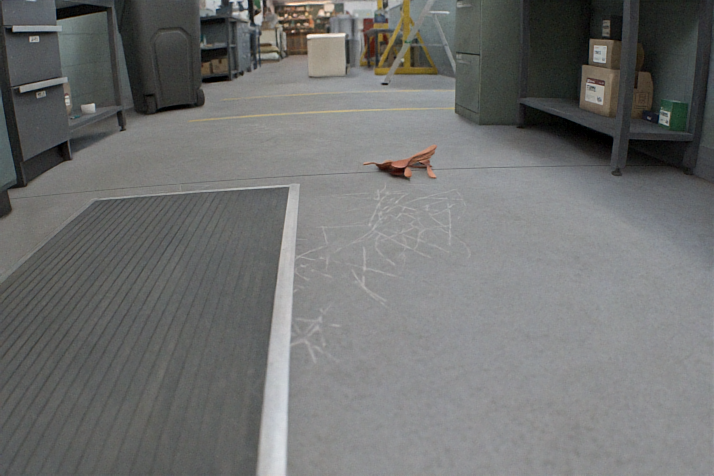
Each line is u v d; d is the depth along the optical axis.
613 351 0.664
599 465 0.469
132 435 0.519
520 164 1.695
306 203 1.323
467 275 0.914
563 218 1.186
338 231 1.131
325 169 1.654
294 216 1.224
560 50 2.335
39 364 0.632
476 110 2.459
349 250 1.031
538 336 0.716
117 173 1.725
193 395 0.597
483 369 0.649
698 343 0.659
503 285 0.872
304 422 0.561
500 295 0.839
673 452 0.467
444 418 0.563
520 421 0.549
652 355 0.645
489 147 1.955
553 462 0.482
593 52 1.883
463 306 0.809
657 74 1.775
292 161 1.774
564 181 1.496
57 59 1.815
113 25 2.460
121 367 0.642
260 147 2.027
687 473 0.435
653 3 1.712
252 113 3.026
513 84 2.382
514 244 1.043
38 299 0.817
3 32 1.391
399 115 2.761
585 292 0.834
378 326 0.760
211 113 3.145
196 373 0.639
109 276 0.916
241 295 0.847
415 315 0.787
